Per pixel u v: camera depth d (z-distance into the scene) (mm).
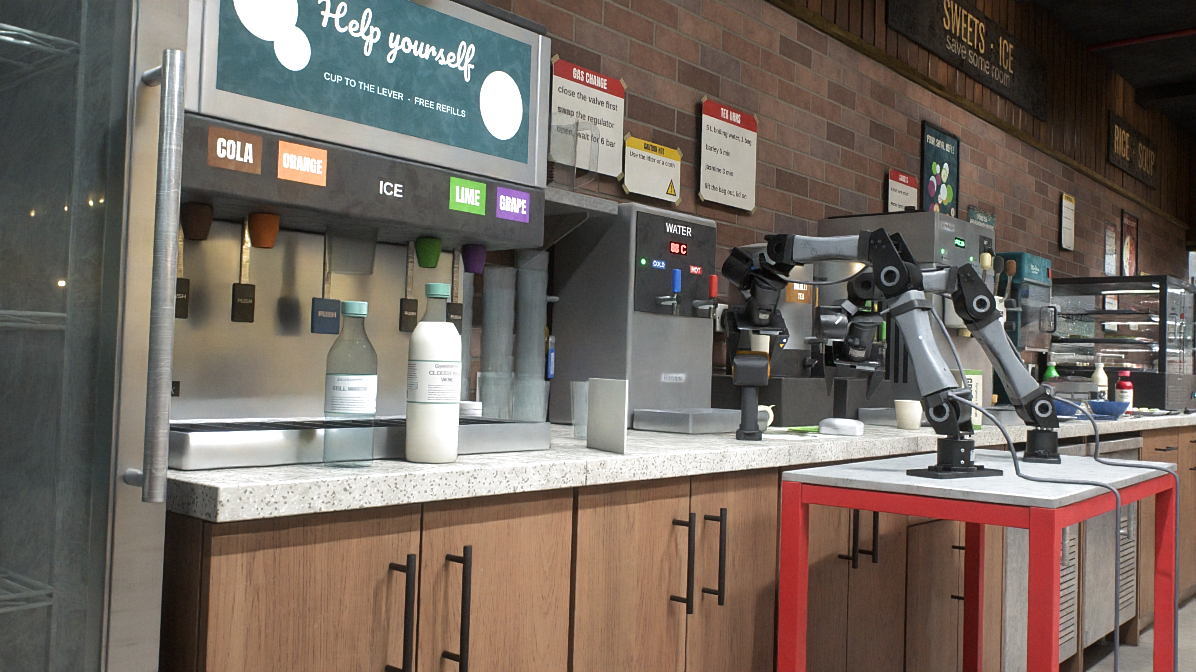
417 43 1560
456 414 1454
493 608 1451
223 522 1122
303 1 1410
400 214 1537
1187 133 8104
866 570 2324
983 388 3564
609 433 1735
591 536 1610
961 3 4577
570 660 1582
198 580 1141
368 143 1493
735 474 1918
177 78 1063
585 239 2464
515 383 2383
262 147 1364
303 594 1218
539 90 1762
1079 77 5971
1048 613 1558
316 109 1426
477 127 1653
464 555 1358
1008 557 3009
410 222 1552
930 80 4354
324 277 1611
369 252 1739
